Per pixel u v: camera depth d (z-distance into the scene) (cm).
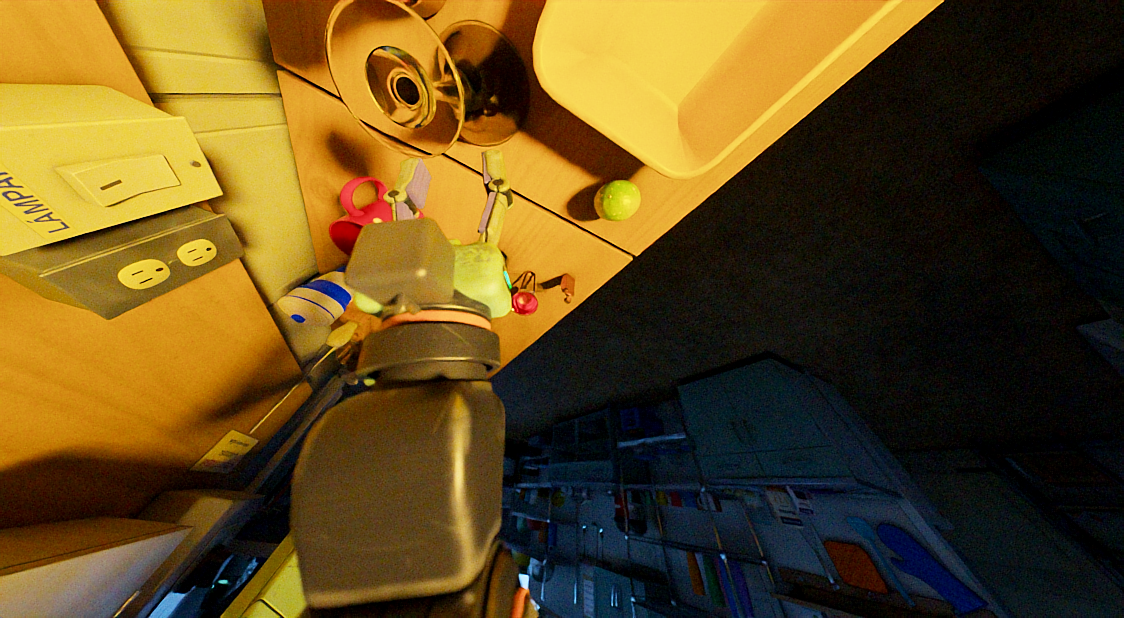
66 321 21.4
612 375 251.0
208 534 42.0
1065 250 91.9
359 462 5.2
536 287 46.4
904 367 180.0
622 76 22.6
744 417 174.2
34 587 19.8
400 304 6.7
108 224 17.4
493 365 8.4
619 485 242.0
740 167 27.4
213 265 26.0
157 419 34.4
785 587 150.8
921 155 89.4
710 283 146.0
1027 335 143.5
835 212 107.6
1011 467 242.7
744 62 20.4
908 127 84.3
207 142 29.3
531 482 807.6
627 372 242.0
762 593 157.0
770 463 151.3
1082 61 69.4
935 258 116.9
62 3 14.6
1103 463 215.3
